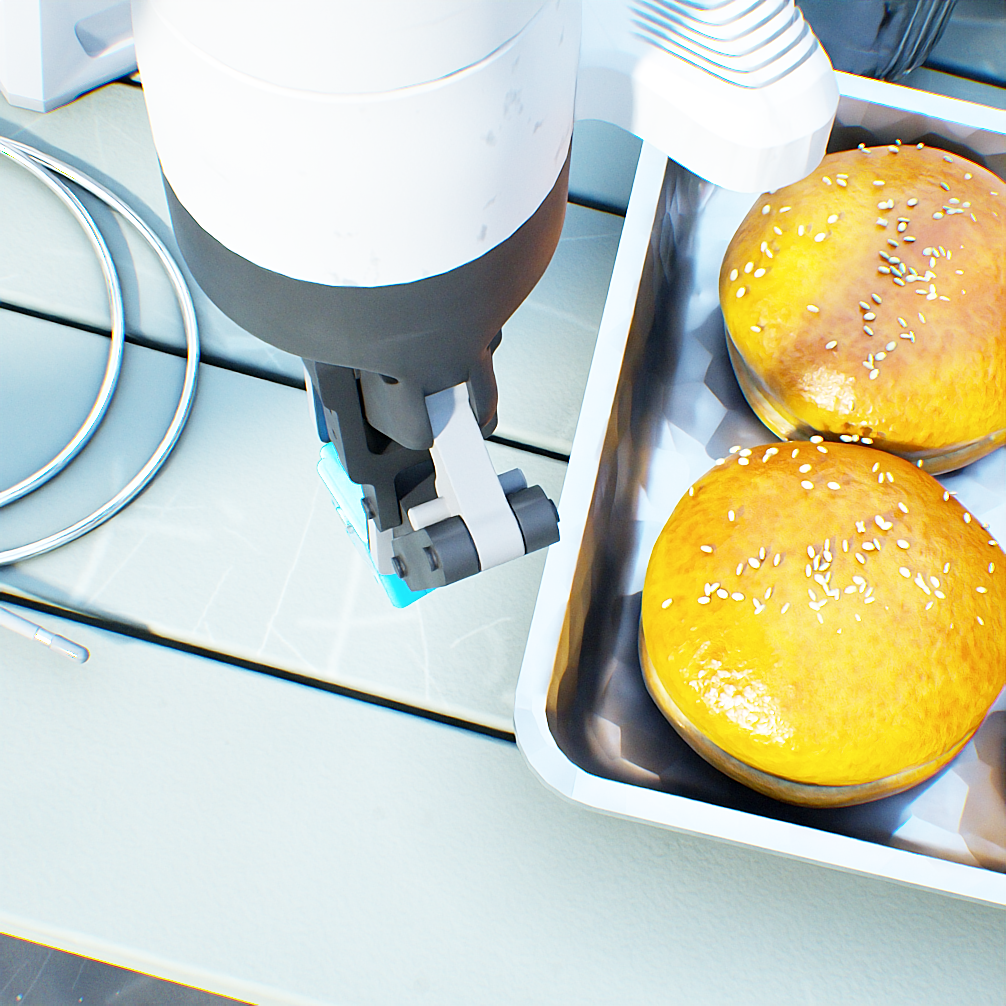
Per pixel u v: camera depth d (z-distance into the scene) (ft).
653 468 2.154
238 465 2.122
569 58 1.178
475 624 2.073
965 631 1.922
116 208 2.226
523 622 2.078
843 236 2.092
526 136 1.173
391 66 1.065
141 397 2.145
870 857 1.869
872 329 2.054
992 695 1.934
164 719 2.001
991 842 2.017
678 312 2.233
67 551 2.065
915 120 2.236
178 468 2.115
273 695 2.021
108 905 1.920
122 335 2.159
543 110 1.172
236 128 1.127
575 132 2.336
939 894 1.998
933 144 2.252
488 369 1.372
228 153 1.148
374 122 1.103
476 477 1.388
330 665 2.040
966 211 2.111
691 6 1.240
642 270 2.112
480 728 2.050
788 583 1.922
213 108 1.125
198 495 2.104
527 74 1.135
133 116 2.290
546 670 1.917
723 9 1.234
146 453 2.118
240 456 2.127
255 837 1.960
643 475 2.146
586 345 2.220
